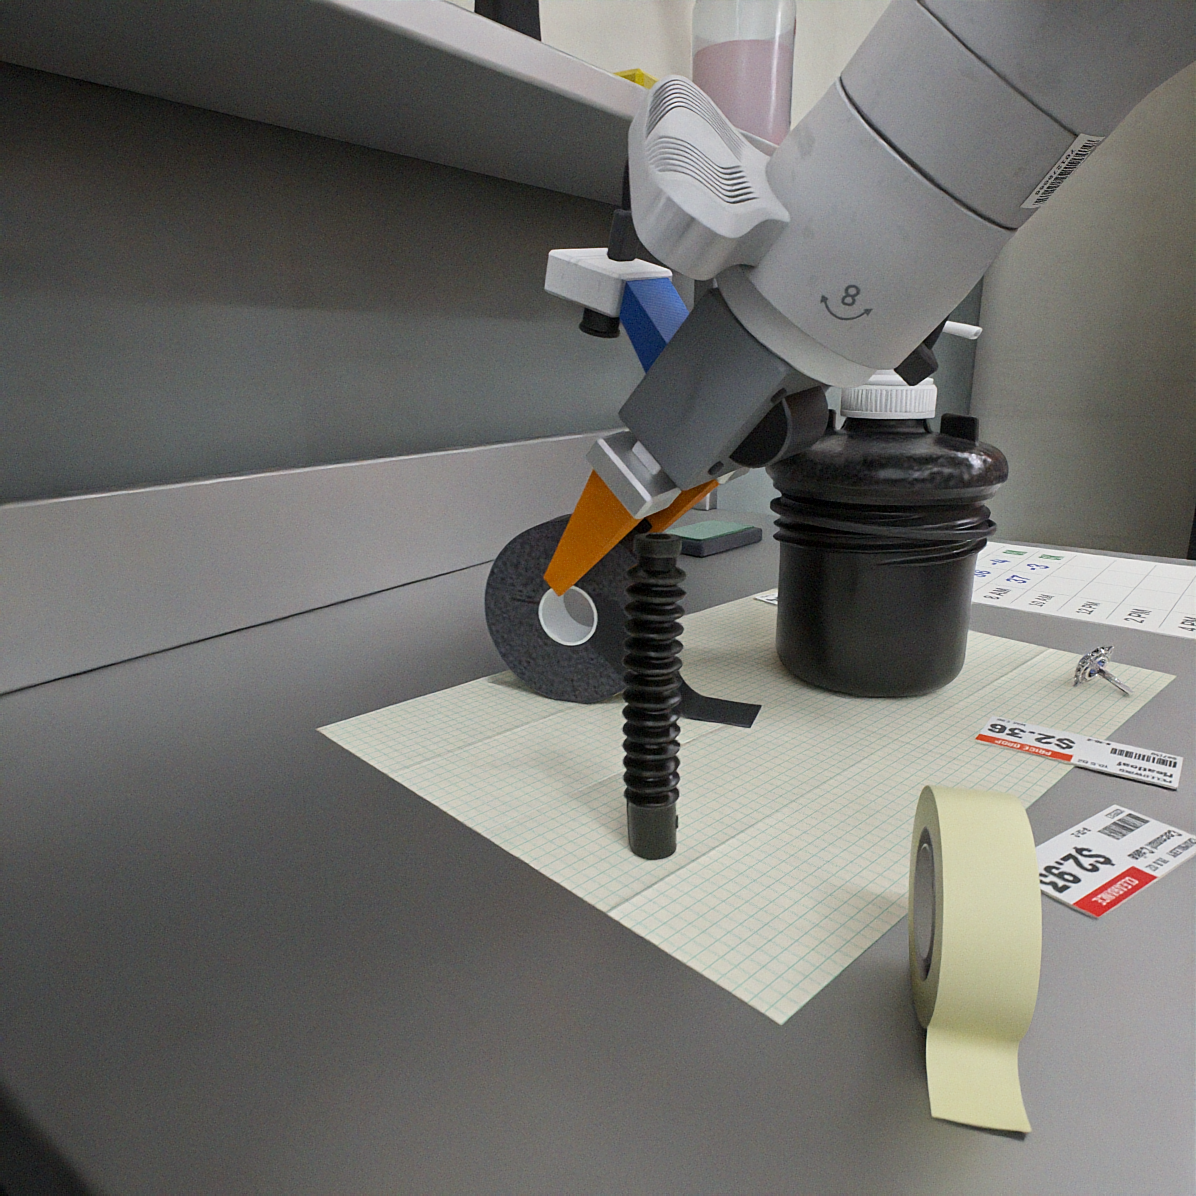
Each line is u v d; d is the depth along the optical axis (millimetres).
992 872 184
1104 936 239
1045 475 1869
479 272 667
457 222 642
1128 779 327
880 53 232
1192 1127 180
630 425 319
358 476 561
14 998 217
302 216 539
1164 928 242
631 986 221
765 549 718
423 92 432
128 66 392
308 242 545
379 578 588
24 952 234
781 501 420
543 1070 195
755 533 738
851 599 387
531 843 285
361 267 580
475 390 683
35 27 345
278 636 499
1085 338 1772
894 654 388
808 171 248
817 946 235
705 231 230
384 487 580
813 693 411
